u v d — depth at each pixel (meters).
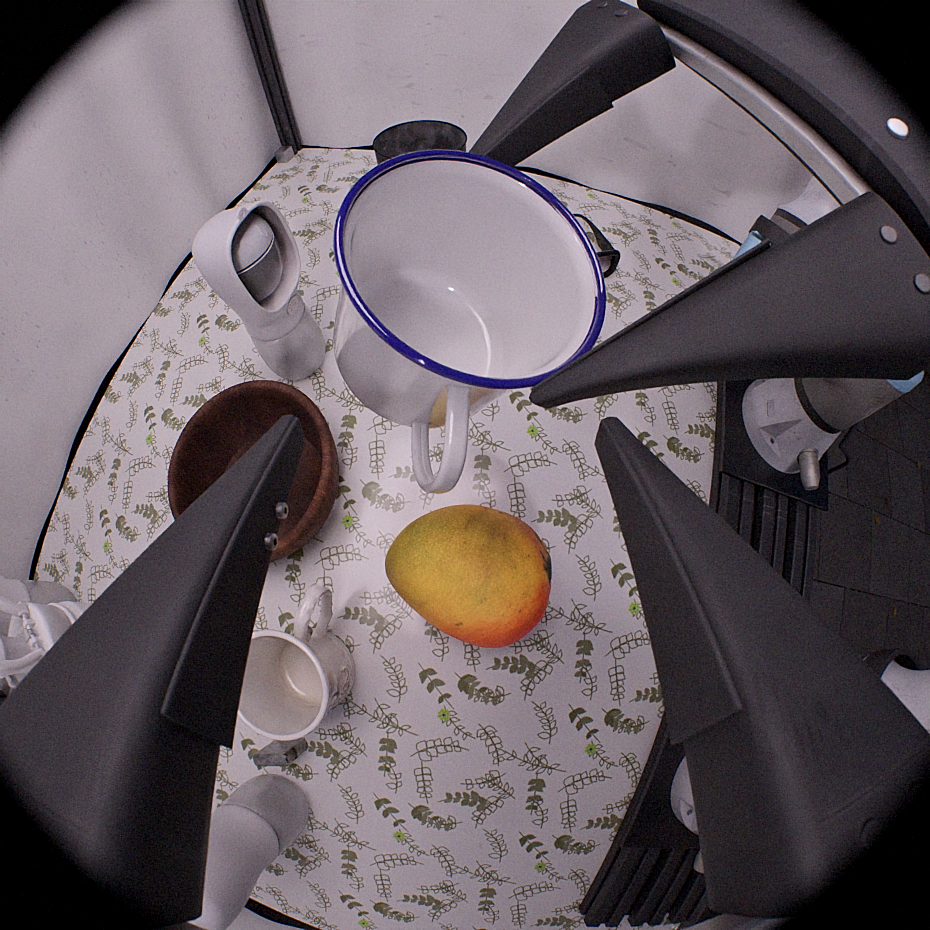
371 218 0.125
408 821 0.317
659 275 0.548
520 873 0.293
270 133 0.617
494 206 0.140
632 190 0.598
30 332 0.325
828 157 0.057
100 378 0.480
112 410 0.469
